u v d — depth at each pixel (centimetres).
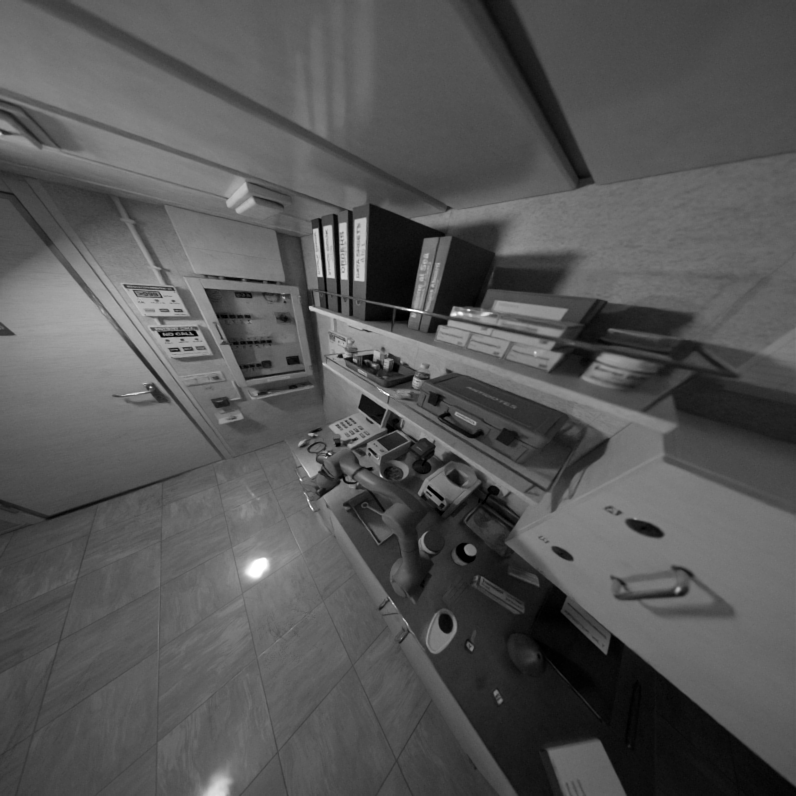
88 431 115.4
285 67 22.1
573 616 56.8
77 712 75.8
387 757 74.5
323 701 83.0
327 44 19.5
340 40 19.0
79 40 21.8
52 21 20.3
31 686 79.4
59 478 120.3
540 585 63.5
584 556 36.7
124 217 81.7
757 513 21.0
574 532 36.3
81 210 76.8
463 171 37.0
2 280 75.7
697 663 30.1
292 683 85.9
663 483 25.4
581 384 29.3
